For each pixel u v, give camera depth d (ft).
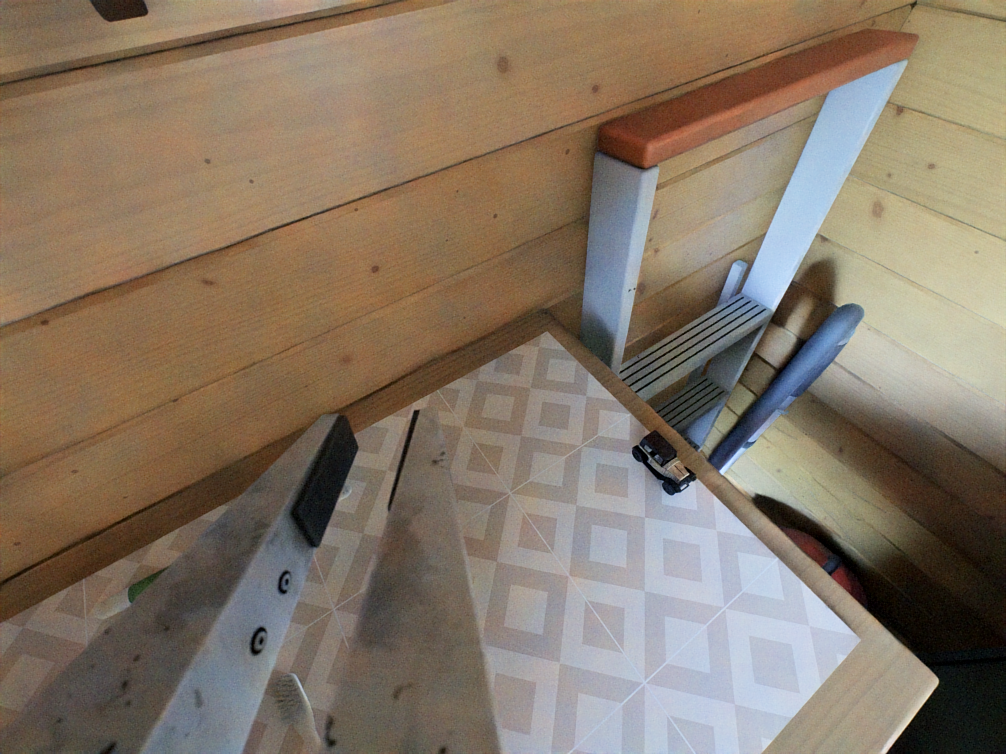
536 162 1.129
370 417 1.305
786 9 1.267
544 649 0.919
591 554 1.033
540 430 1.244
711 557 1.019
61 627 0.979
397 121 0.862
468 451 1.212
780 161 1.872
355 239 0.986
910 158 1.849
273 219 0.855
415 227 1.054
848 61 1.314
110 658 0.200
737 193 1.849
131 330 0.846
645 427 1.249
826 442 2.863
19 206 0.641
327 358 1.177
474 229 1.164
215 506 1.151
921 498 2.503
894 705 0.850
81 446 0.956
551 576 1.006
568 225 1.387
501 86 0.935
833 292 2.375
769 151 1.762
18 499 0.950
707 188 1.686
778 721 0.834
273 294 0.963
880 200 2.004
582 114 1.107
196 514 1.140
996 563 2.329
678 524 1.068
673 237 1.795
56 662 0.938
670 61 1.153
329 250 0.968
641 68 1.114
